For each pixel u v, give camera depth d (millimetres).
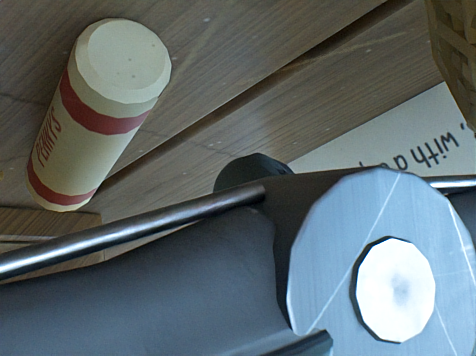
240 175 119
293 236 51
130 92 126
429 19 106
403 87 194
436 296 54
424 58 179
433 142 198
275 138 213
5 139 180
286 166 128
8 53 142
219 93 177
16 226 226
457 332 55
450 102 193
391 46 169
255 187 60
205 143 207
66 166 153
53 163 155
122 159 208
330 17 151
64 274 51
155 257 52
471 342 55
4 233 222
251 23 148
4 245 220
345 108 201
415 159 203
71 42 142
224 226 55
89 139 140
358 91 191
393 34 163
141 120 138
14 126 174
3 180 207
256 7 142
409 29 162
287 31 154
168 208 56
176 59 157
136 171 219
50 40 140
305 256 50
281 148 223
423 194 56
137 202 249
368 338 51
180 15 140
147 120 185
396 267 53
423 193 56
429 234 55
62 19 134
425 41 170
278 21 149
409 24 160
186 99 177
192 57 157
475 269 57
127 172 220
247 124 199
